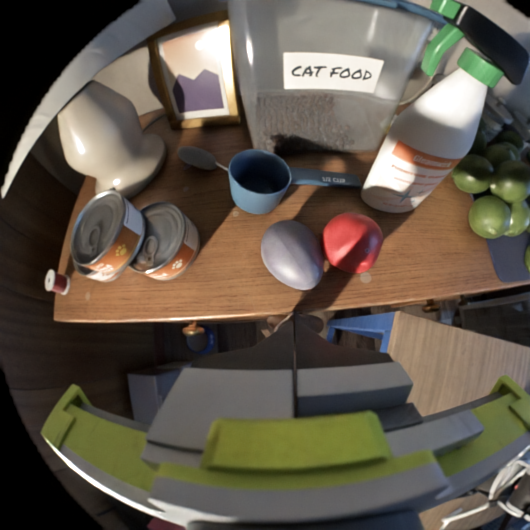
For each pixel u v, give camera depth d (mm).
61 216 326
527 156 369
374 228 173
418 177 184
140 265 171
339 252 174
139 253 173
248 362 66
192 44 139
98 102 100
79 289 181
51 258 299
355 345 991
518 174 187
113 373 514
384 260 239
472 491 188
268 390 53
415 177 185
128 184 205
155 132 252
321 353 76
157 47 121
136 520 174
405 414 56
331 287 224
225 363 65
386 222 252
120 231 140
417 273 241
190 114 238
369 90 175
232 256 219
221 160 248
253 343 937
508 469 145
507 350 270
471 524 178
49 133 134
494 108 252
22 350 144
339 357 73
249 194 183
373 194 229
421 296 234
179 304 199
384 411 58
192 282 207
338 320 700
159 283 201
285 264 170
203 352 870
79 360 372
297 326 112
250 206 203
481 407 56
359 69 149
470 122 120
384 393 57
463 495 190
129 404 549
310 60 136
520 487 106
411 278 238
